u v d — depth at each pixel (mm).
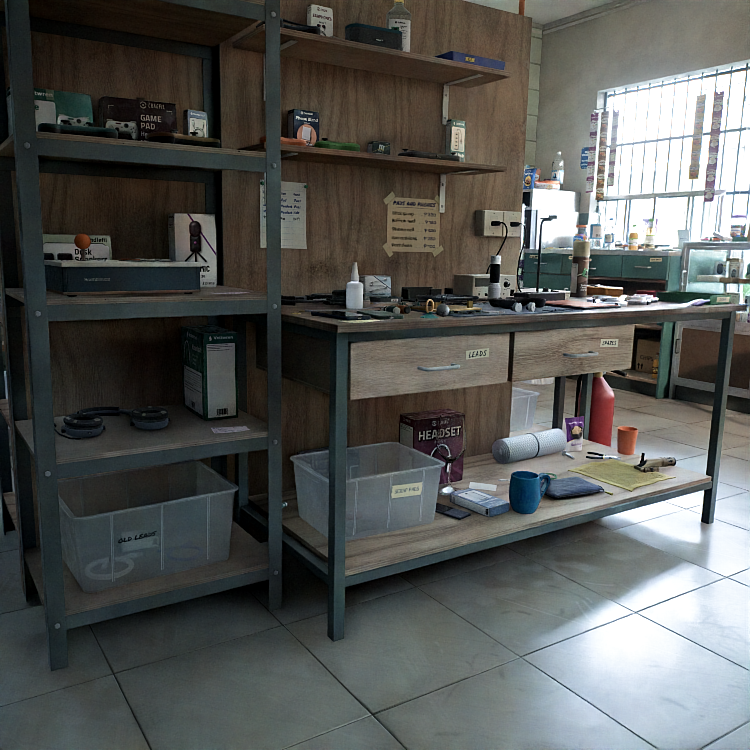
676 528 2447
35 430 1474
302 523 1978
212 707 1458
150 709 1448
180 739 1362
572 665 1628
